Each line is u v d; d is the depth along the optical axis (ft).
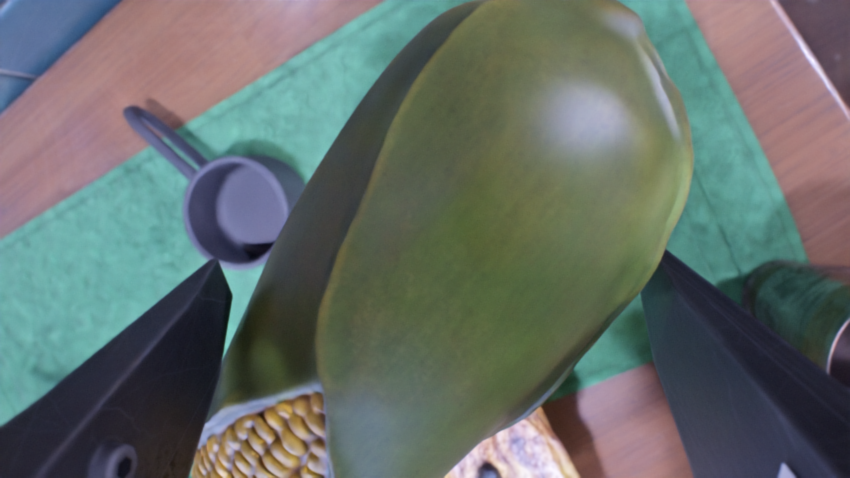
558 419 1.335
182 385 0.309
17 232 1.519
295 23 1.328
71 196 1.475
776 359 0.243
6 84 1.441
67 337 1.531
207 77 1.383
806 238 1.192
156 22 1.389
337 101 1.319
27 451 0.227
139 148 1.438
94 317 1.508
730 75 1.180
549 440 0.930
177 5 1.374
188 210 1.257
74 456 0.234
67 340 1.533
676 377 0.304
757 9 1.155
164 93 1.408
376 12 1.278
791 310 0.925
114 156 1.454
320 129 1.335
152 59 1.402
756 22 1.158
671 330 0.303
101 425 0.249
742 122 1.174
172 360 0.298
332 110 1.324
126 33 1.406
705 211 1.209
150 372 0.281
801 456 0.209
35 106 1.477
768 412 0.227
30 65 1.434
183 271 1.443
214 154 1.389
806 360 0.241
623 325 1.267
